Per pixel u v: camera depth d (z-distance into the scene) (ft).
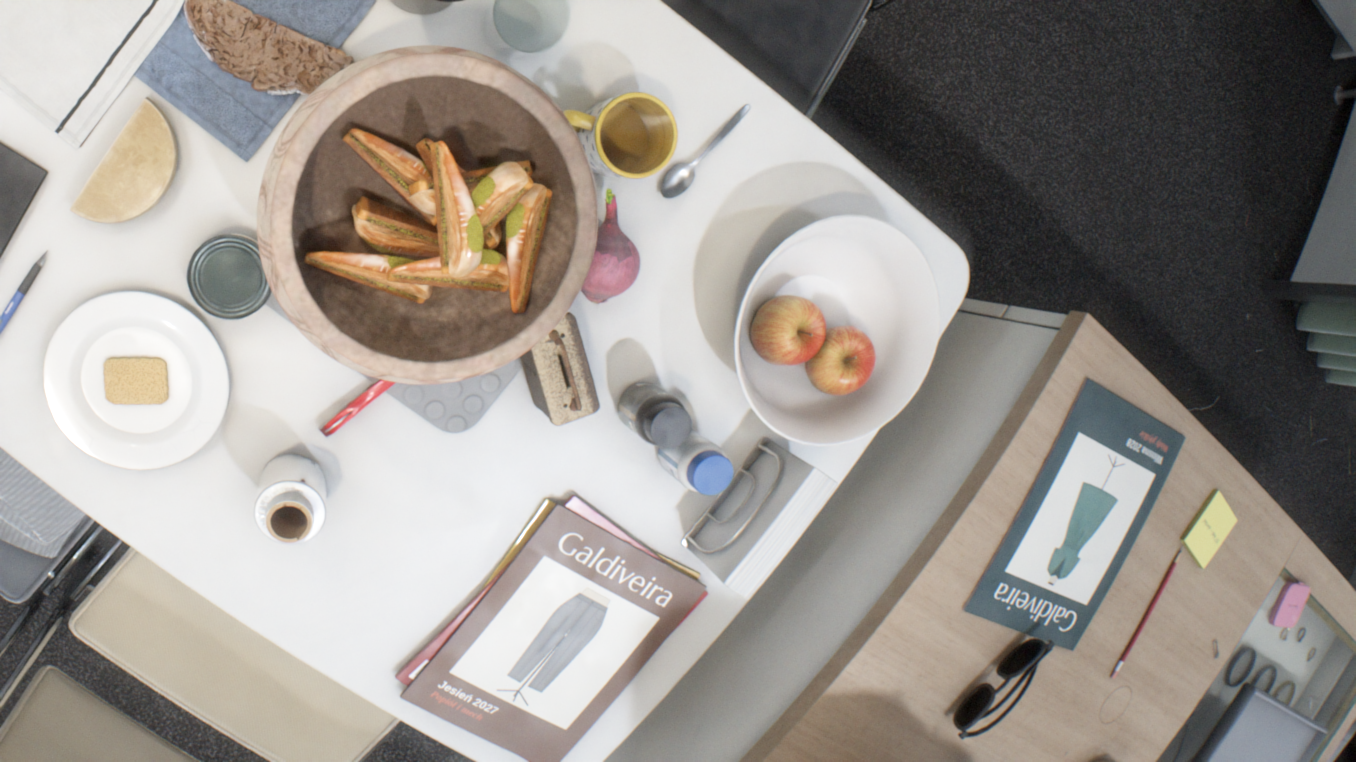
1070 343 3.078
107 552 4.500
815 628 3.292
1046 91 6.162
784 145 3.689
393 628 3.447
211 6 3.681
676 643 3.435
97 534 4.511
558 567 3.423
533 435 3.549
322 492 3.236
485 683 3.358
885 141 6.114
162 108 3.690
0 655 3.921
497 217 3.042
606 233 3.459
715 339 3.596
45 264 3.614
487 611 3.399
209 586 3.464
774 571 3.830
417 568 3.480
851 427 3.281
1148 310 5.957
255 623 3.445
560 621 3.393
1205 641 2.880
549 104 2.889
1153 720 2.834
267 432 3.545
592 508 3.484
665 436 3.196
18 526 4.262
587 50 3.729
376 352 2.793
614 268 3.380
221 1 3.681
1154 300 5.966
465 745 3.377
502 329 3.089
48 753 3.407
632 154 3.663
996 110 6.143
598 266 3.387
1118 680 2.874
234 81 3.691
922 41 6.198
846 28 4.708
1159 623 2.905
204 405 3.503
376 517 3.506
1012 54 6.193
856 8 4.719
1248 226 6.032
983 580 2.944
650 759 3.466
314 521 3.158
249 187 3.658
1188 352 5.909
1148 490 2.975
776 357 3.355
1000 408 3.261
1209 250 6.011
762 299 3.555
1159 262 6.003
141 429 3.518
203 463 3.527
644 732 3.662
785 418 3.344
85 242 3.626
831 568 3.501
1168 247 6.017
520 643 3.381
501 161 3.250
